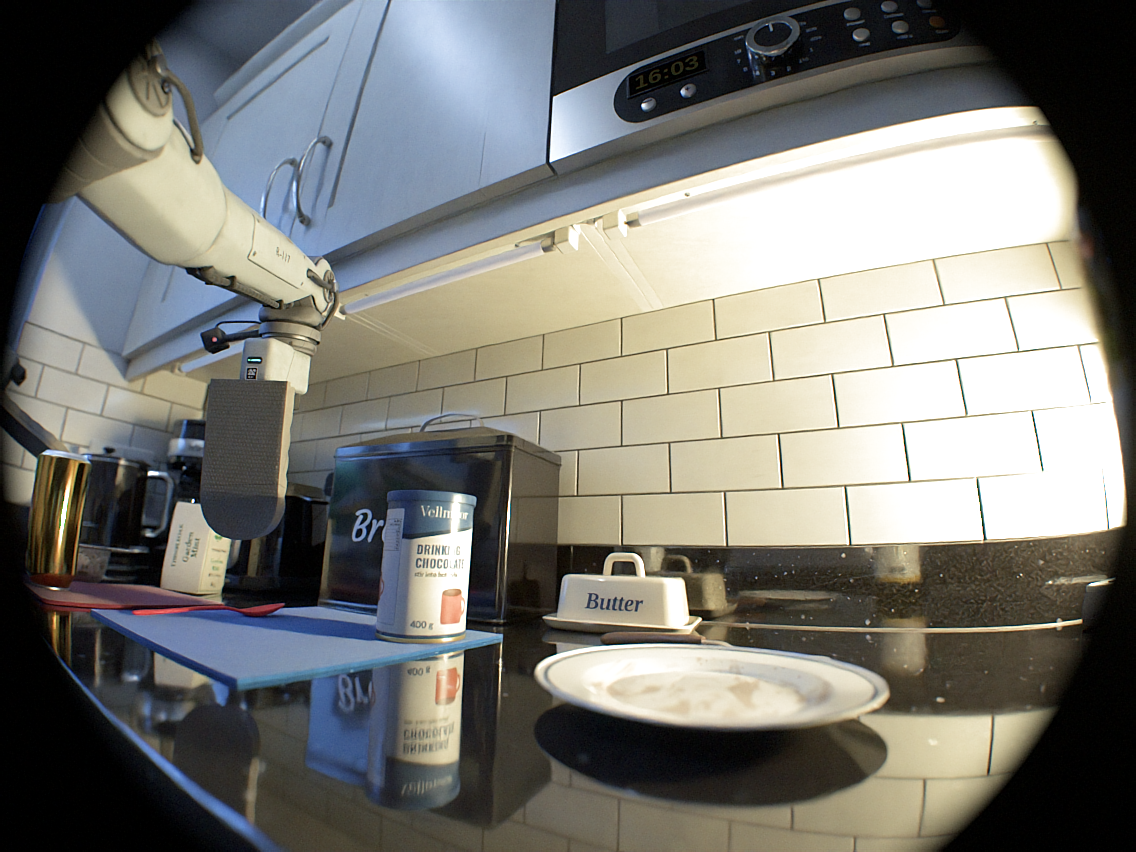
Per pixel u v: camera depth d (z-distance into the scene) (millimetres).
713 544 671
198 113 1221
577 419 822
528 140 527
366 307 743
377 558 677
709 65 436
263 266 421
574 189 506
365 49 808
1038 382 528
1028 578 482
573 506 786
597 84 500
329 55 885
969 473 547
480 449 653
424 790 159
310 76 919
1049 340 530
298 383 563
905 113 360
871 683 250
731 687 291
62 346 919
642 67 475
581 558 747
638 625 517
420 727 223
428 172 600
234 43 1250
